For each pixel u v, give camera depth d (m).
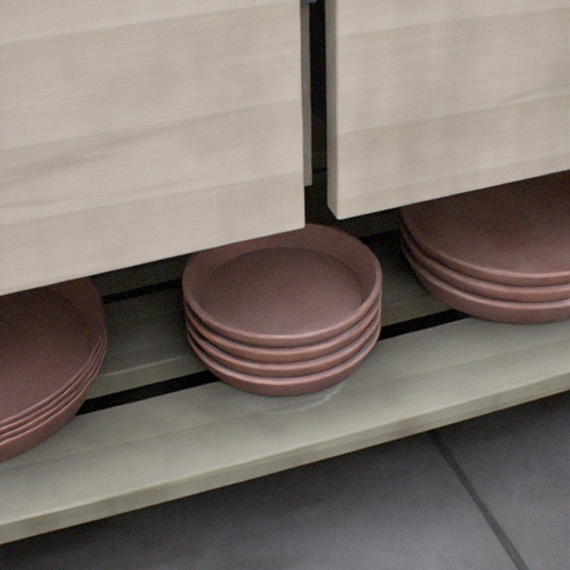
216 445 0.893
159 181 0.689
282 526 1.084
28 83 0.631
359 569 1.042
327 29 0.690
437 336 0.987
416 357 0.967
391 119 0.720
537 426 1.179
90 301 0.977
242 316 0.936
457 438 1.169
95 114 0.654
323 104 0.794
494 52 0.720
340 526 1.083
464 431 1.176
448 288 0.994
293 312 0.939
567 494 1.105
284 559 1.053
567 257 1.006
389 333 1.300
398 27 0.689
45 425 0.877
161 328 1.004
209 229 0.718
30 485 0.863
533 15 0.715
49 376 0.927
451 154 0.749
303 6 0.702
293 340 0.893
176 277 1.090
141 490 0.861
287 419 0.913
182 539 1.074
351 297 0.952
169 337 0.994
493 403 0.937
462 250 1.018
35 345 0.957
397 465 1.142
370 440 0.912
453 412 0.927
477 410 0.935
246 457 0.882
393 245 1.091
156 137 0.674
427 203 1.076
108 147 0.667
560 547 1.054
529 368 0.952
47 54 0.626
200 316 0.914
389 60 0.698
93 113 0.653
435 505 1.100
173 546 1.068
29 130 0.645
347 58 0.688
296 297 0.954
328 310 0.940
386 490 1.117
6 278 0.688
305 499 1.110
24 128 0.643
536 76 0.740
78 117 0.651
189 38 0.649
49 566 1.050
